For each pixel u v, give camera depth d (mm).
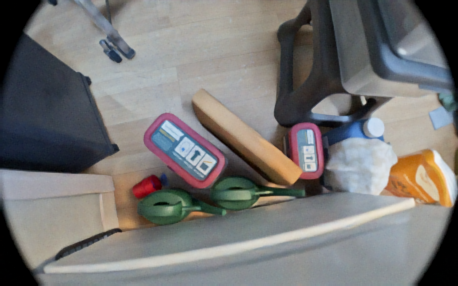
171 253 341
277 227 382
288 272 223
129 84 803
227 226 467
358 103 789
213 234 420
